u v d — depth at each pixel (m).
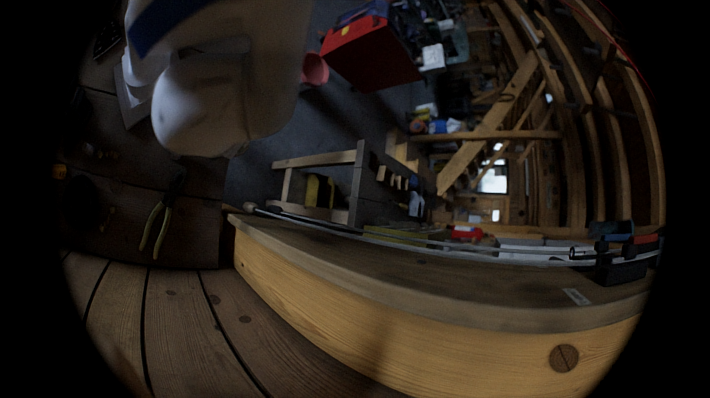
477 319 0.097
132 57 0.090
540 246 0.420
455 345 0.121
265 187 1.356
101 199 0.128
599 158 1.229
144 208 0.239
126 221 0.192
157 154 0.265
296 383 0.135
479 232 1.584
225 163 0.418
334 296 0.213
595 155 1.290
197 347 0.125
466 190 4.937
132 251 0.196
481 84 5.568
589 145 1.433
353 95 2.149
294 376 0.147
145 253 0.228
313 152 1.725
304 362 0.179
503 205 4.769
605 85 0.674
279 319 0.274
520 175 4.441
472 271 0.184
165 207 0.287
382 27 1.090
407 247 0.199
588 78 0.537
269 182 1.383
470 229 1.649
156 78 0.183
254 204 0.451
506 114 2.517
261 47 0.076
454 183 3.023
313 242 0.283
